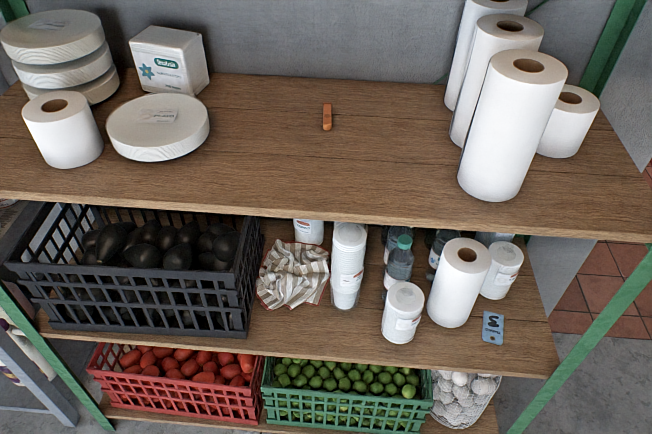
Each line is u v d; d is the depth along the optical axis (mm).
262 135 915
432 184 819
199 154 869
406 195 798
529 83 634
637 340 1848
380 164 856
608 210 778
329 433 1465
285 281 1206
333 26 998
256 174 831
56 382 1570
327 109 960
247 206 773
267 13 990
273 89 1038
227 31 1025
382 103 1003
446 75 1046
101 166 841
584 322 1905
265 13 991
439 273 1082
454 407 1376
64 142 797
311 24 999
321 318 1180
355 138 912
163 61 942
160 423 1597
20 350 1279
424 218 759
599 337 946
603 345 1831
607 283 2047
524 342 1140
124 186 804
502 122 686
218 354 1520
